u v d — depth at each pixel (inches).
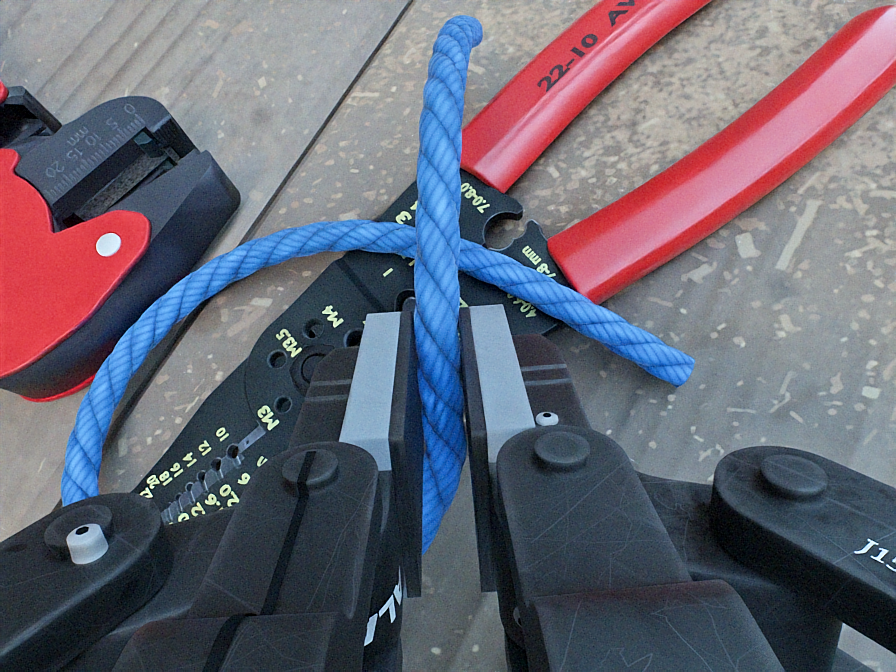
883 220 5.58
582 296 5.09
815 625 2.10
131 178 5.98
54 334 5.10
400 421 2.77
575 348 5.48
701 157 5.52
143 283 5.52
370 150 6.33
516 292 5.16
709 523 2.33
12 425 5.78
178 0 7.24
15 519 5.50
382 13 6.91
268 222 6.18
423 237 3.70
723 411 5.19
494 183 5.69
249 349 5.77
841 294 5.41
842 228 5.59
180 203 5.45
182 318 5.72
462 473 5.24
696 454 5.11
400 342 3.48
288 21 6.98
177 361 5.80
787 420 5.12
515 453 2.45
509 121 5.76
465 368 3.17
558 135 6.17
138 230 5.34
